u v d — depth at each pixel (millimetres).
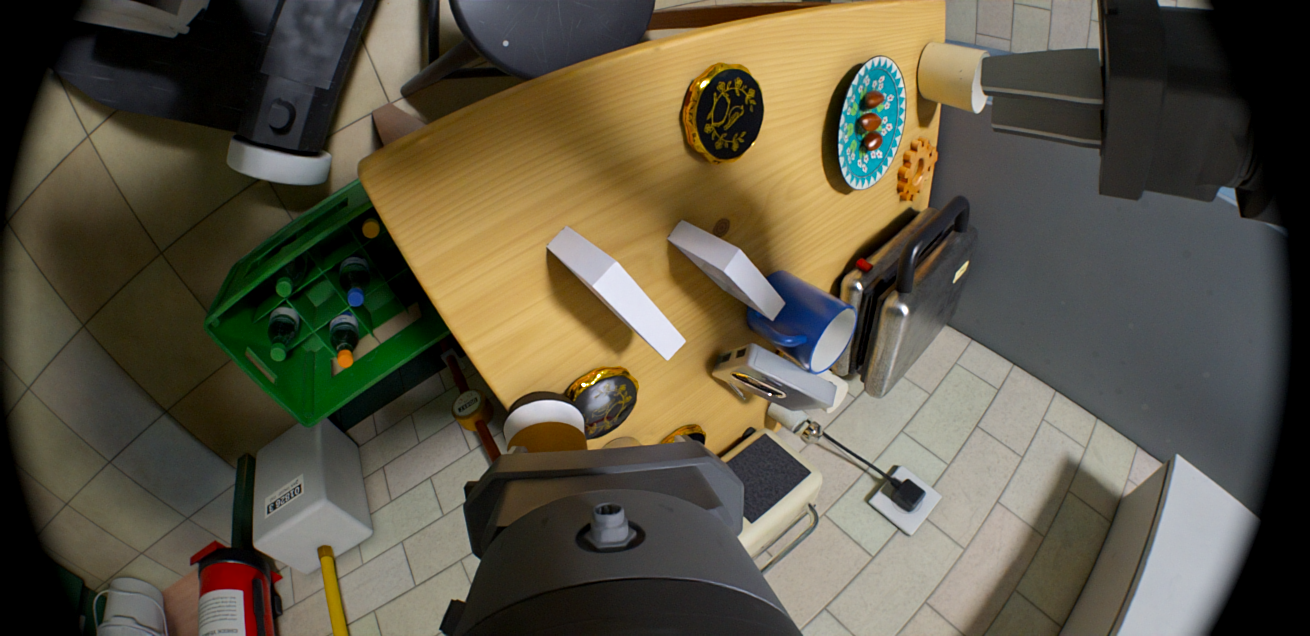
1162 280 343
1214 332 282
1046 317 550
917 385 683
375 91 709
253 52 433
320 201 745
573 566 77
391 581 600
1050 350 565
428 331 800
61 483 462
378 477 775
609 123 269
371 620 545
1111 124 105
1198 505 243
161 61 338
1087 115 131
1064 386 560
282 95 471
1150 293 366
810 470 525
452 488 731
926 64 428
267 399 836
